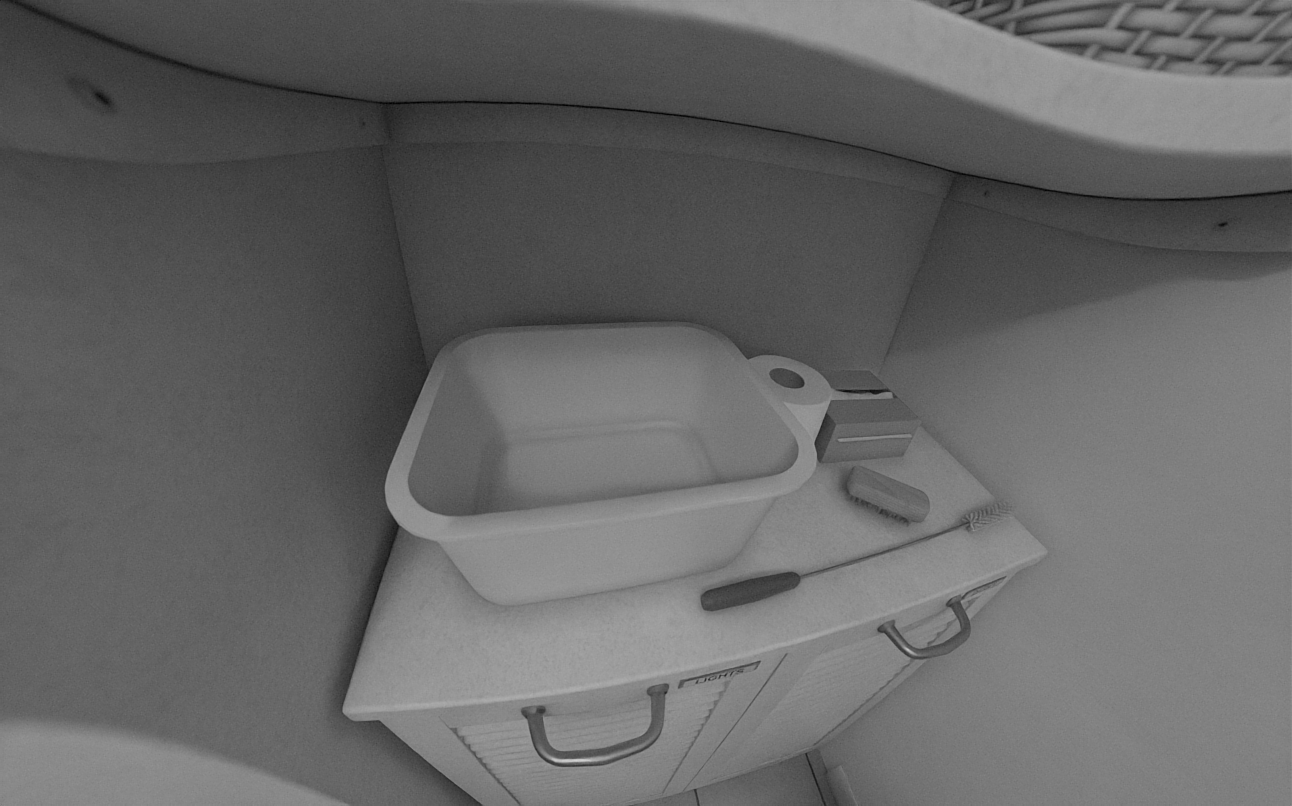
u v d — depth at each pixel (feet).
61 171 0.377
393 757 1.002
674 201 1.458
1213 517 0.888
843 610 1.049
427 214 1.305
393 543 1.120
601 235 1.476
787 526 1.294
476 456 1.314
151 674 0.426
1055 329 1.219
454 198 1.298
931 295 1.784
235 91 0.516
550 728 1.098
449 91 0.828
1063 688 1.184
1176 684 0.959
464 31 0.328
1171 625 0.956
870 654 1.401
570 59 0.459
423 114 1.088
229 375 0.579
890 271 1.815
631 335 1.475
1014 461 1.398
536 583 0.931
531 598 0.980
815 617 1.031
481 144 1.226
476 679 0.846
